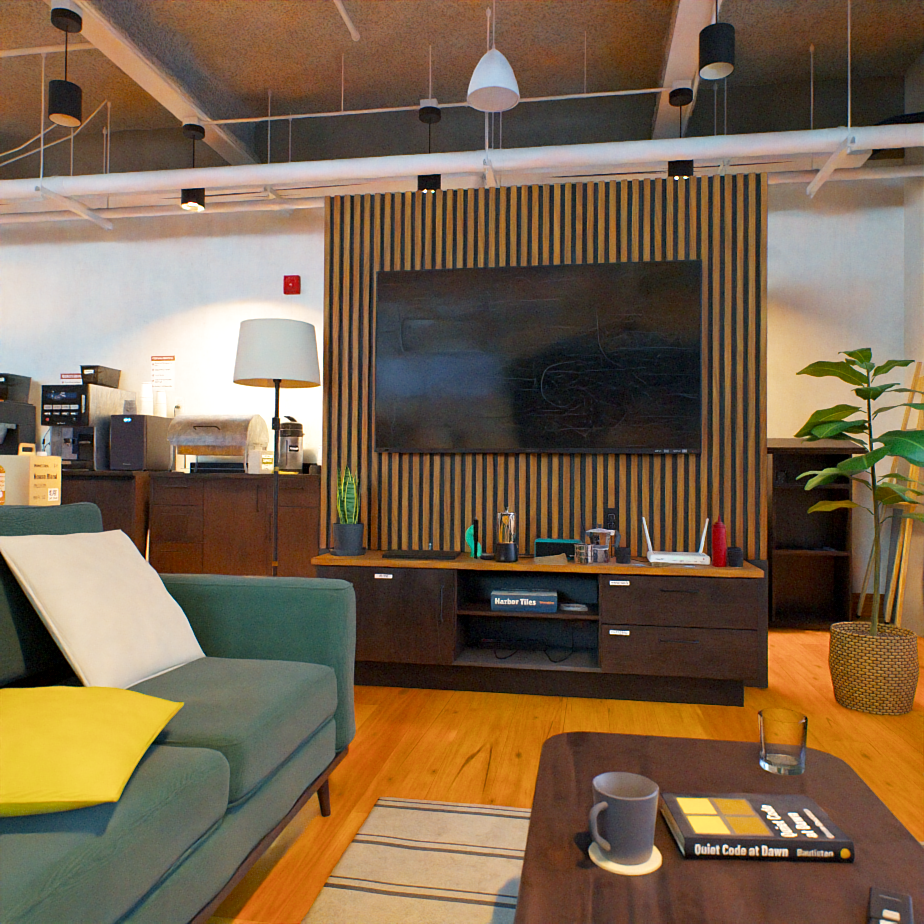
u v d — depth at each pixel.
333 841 1.853
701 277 3.209
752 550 3.243
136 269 5.752
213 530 5.038
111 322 5.779
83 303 5.821
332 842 1.848
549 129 5.242
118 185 4.664
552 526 3.385
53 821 1.026
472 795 2.123
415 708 2.901
